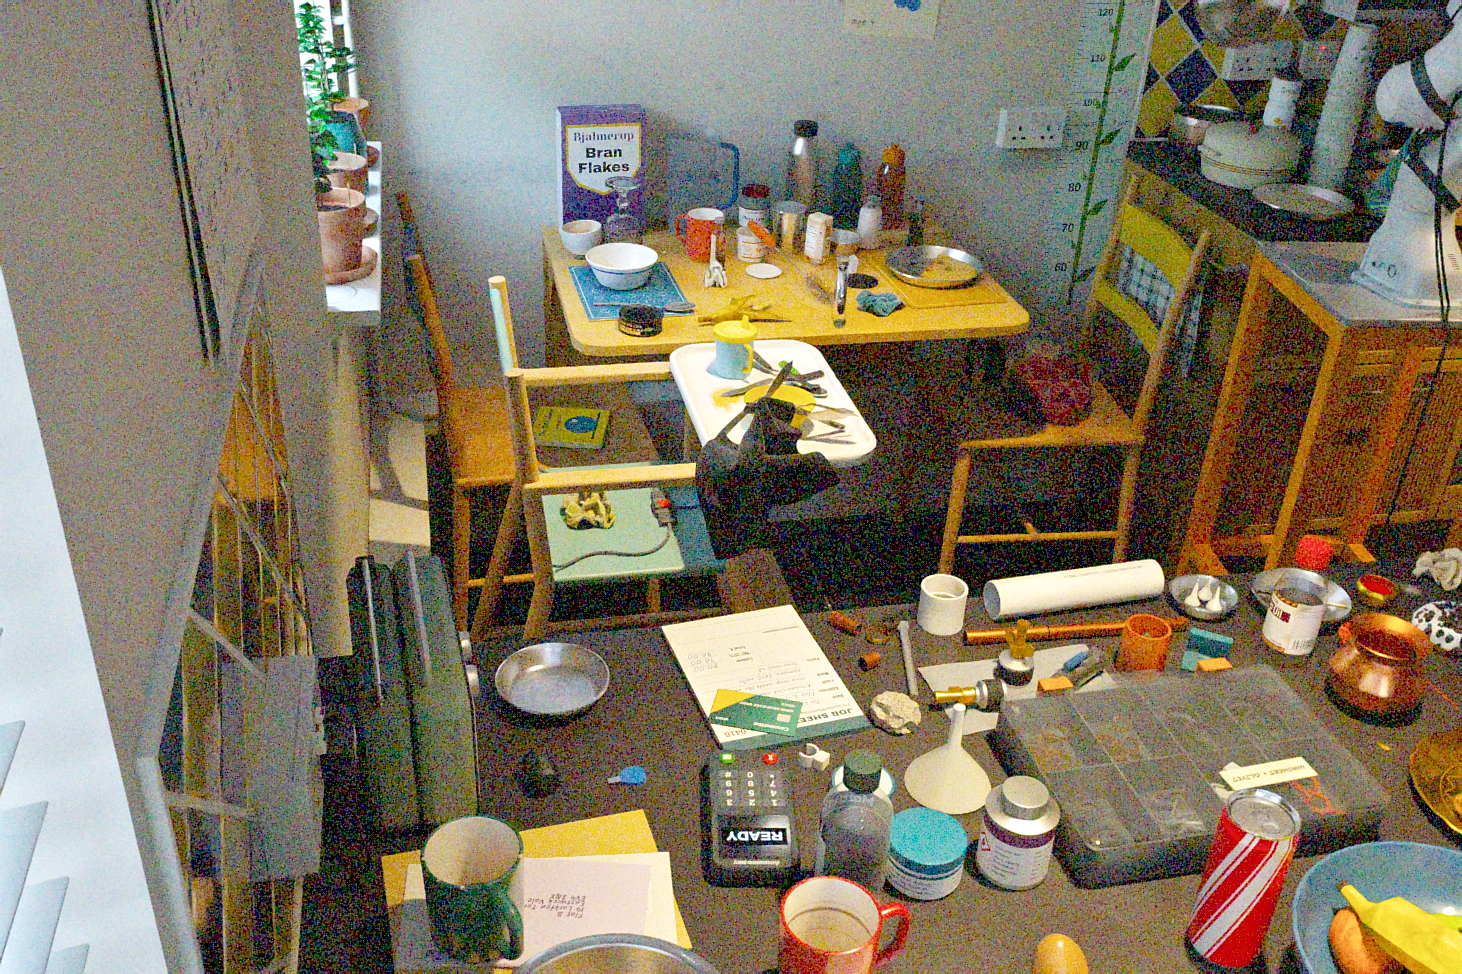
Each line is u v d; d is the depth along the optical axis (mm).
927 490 3465
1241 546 3017
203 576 797
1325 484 3073
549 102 2897
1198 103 3199
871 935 1029
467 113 2873
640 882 1141
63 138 585
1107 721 1348
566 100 2902
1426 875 1120
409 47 2784
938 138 3118
